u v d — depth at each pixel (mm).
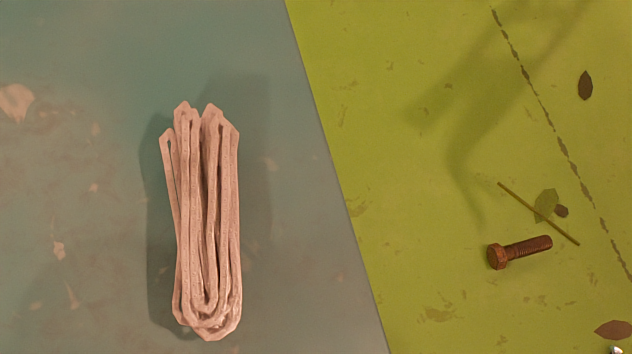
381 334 830
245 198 846
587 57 1692
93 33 866
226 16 871
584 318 1623
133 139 852
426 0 1703
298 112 858
